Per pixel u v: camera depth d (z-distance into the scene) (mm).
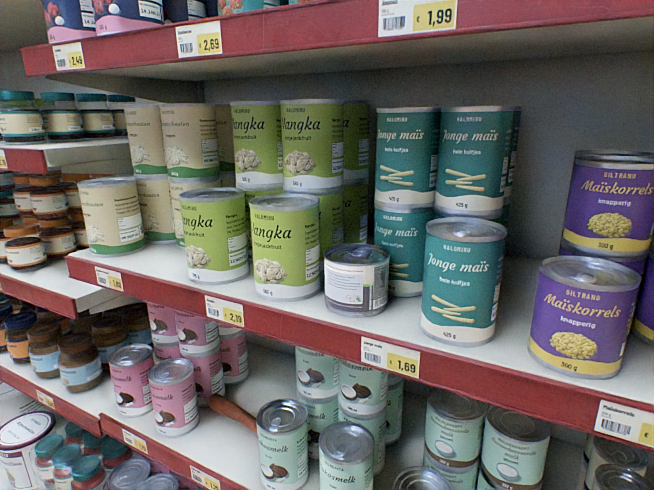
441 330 408
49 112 758
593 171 386
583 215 401
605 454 492
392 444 697
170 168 669
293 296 504
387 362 428
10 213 1246
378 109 475
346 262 461
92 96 812
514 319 455
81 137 803
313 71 700
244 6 537
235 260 561
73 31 573
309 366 620
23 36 962
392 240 498
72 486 854
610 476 462
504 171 443
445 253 385
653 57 516
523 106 599
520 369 368
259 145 577
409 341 416
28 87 1186
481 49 474
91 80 682
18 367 960
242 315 515
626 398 330
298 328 476
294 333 481
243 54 411
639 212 377
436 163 482
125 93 737
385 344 423
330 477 541
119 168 755
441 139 454
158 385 686
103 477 880
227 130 714
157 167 702
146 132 683
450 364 393
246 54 410
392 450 684
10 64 1198
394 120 458
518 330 432
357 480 535
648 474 633
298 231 482
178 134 643
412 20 328
